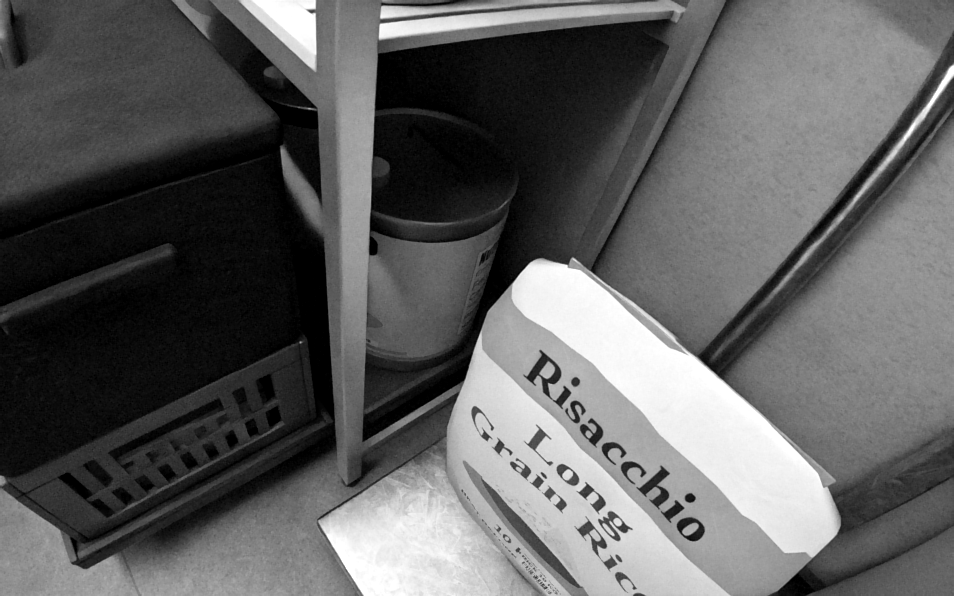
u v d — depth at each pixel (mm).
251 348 548
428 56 1016
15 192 285
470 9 411
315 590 733
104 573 681
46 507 488
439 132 749
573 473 474
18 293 324
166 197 360
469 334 917
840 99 492
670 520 405
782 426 702
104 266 357
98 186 318
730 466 360
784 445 336
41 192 294
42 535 691
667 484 399
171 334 454
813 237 517
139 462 555
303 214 875
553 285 440
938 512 543
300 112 723
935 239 465
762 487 345
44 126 328
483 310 975
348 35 279
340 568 761
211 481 665
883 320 539
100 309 383
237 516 782
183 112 364
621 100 712
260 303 508
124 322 408
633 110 703
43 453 436
